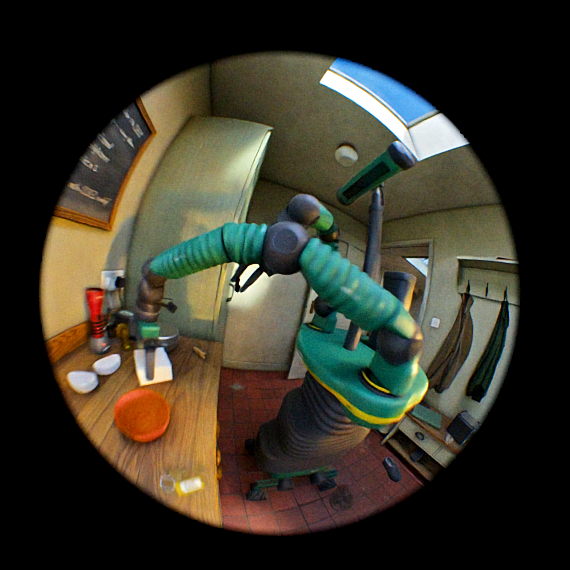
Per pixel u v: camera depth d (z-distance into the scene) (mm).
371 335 515
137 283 485
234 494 311
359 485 361
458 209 612
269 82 285
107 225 263
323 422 353
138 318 244
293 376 1764
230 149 498
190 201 504
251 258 239
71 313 155
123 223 361
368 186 388
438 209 837
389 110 386
